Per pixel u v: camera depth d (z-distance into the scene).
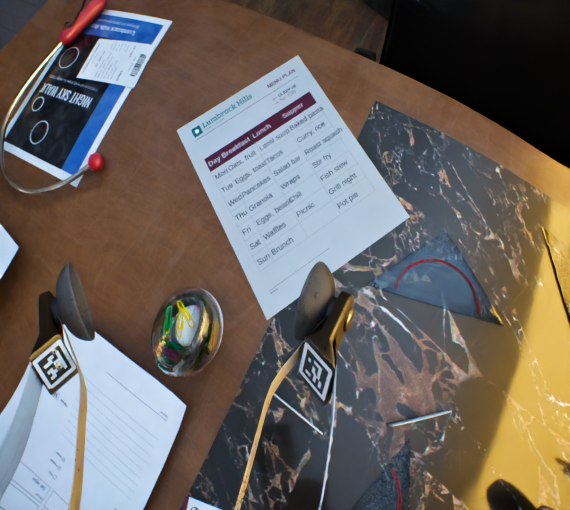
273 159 0.472
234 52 0.539
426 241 0.420
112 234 0.455
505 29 0.546
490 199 0.431
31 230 0.467
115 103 0.524
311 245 0.428
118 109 0.520
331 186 0.452
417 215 0.432
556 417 0.345
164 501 0.352
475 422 0.353
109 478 0.346
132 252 0.445
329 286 0.180
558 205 0.422
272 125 0.490
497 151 0.455
